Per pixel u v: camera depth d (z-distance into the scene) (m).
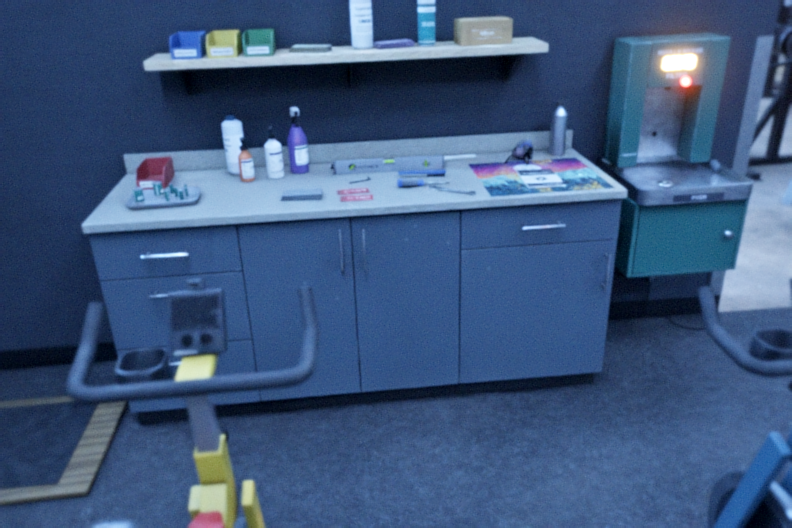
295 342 2.576
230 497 1.340
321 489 2.361
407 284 2.521
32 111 2.681
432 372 2.697
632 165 2.850
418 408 2.760
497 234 2.473
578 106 2.895
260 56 2.479
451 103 2.833
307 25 2.649
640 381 2.886
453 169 2.725
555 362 2.737
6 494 2.364
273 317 2.522
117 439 2.649
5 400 2.916
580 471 2.403
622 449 2.502
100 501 2.351
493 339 2.661
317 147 2.835
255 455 2.534
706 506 2.243
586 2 2.721
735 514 1.652
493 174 2.643
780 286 3.638
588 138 2.959
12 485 2.399
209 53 2.458
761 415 2.662
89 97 2.680
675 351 3.090
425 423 2.671
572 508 2.248
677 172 2.878
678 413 2.684
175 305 1.243
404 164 2.718
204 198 2.490
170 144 2.786
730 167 3.086
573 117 2.913
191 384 1.165
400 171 2.642
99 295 3.033
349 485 2.374
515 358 2.710
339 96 2.774
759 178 5.230
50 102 2.674
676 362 3.009
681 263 2.760
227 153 2.710
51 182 2.803
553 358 2.728
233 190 2.566
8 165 2.758
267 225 2.368
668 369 2.962
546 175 2.594
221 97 2.729
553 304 2.622
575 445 2.528
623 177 2.731
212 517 1.236
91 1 2.541
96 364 3.148
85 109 2.697
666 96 2.862
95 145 2.759
